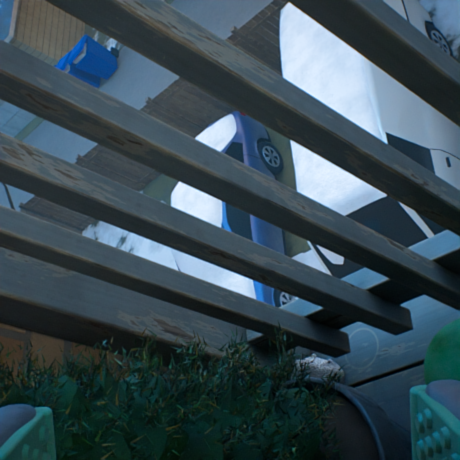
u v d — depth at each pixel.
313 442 0.909
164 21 0.620
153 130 0.754
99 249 0.969
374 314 1.129
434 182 0.861
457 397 0.106
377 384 1.282
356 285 1.156
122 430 0.759
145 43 0.625
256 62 0.695
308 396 0.946
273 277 1.008
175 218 0.905
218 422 0.863
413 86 0.686
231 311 1.099
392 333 1.196
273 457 0.818
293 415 0.930
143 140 0.740
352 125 0.777
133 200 0.867
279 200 0.858
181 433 0.804
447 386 0.110
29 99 0.680
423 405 0.110
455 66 0.699
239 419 0.865
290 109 0.707
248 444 0.789
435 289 1.062
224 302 1.094
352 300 1.098
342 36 0.628
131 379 0.844
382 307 1.147
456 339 0.695
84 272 0.974
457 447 0.095
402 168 0.818
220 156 0.814
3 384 0.752
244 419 0.866
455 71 0.693
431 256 1.069
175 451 0.800
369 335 1.328
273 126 0.728
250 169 0.843
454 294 1.079
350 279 1.169
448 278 1.073
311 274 1.053
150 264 1.022
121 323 1.127
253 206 0.852
